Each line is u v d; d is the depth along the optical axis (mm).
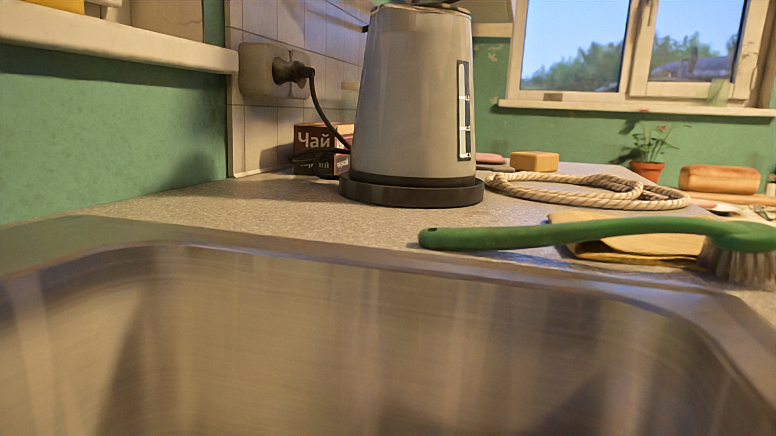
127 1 639
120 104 511
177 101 592
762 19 1997
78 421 335
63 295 321
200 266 370
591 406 308
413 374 338
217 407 381
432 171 551
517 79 2290
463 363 328
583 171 1012
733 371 218
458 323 326
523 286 313
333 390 354
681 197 663
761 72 2048
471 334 324
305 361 357
